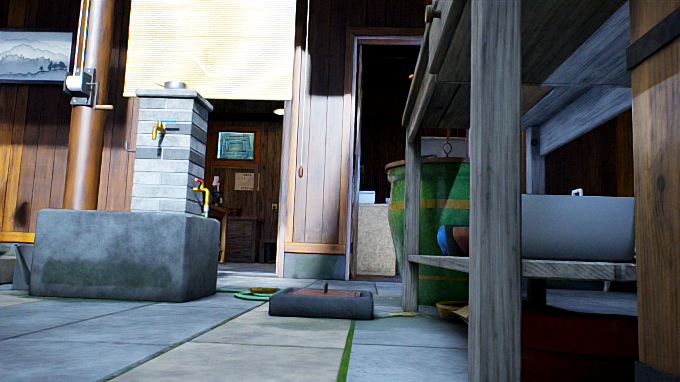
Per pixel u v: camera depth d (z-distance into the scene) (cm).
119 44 449.1
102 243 212.5
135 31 313.0
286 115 434.5
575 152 420.3
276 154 893.8
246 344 124.9
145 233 212.1
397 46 701.7
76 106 300.3
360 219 545.0
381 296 276.1
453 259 97.2
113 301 203.5
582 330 90.9
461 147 876.0
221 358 107.1
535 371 93.4
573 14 88.2
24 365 94.7
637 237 63.2
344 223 420.0
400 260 243.3
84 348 111.8
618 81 120.1
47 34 449.2
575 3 84.4
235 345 121.9
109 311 174.6
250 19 310.5
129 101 442.8
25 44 449.0
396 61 756.6
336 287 333.3
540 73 116.8
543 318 93.5
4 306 178.7
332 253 417.9
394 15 440.8
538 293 204.3
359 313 176.3
